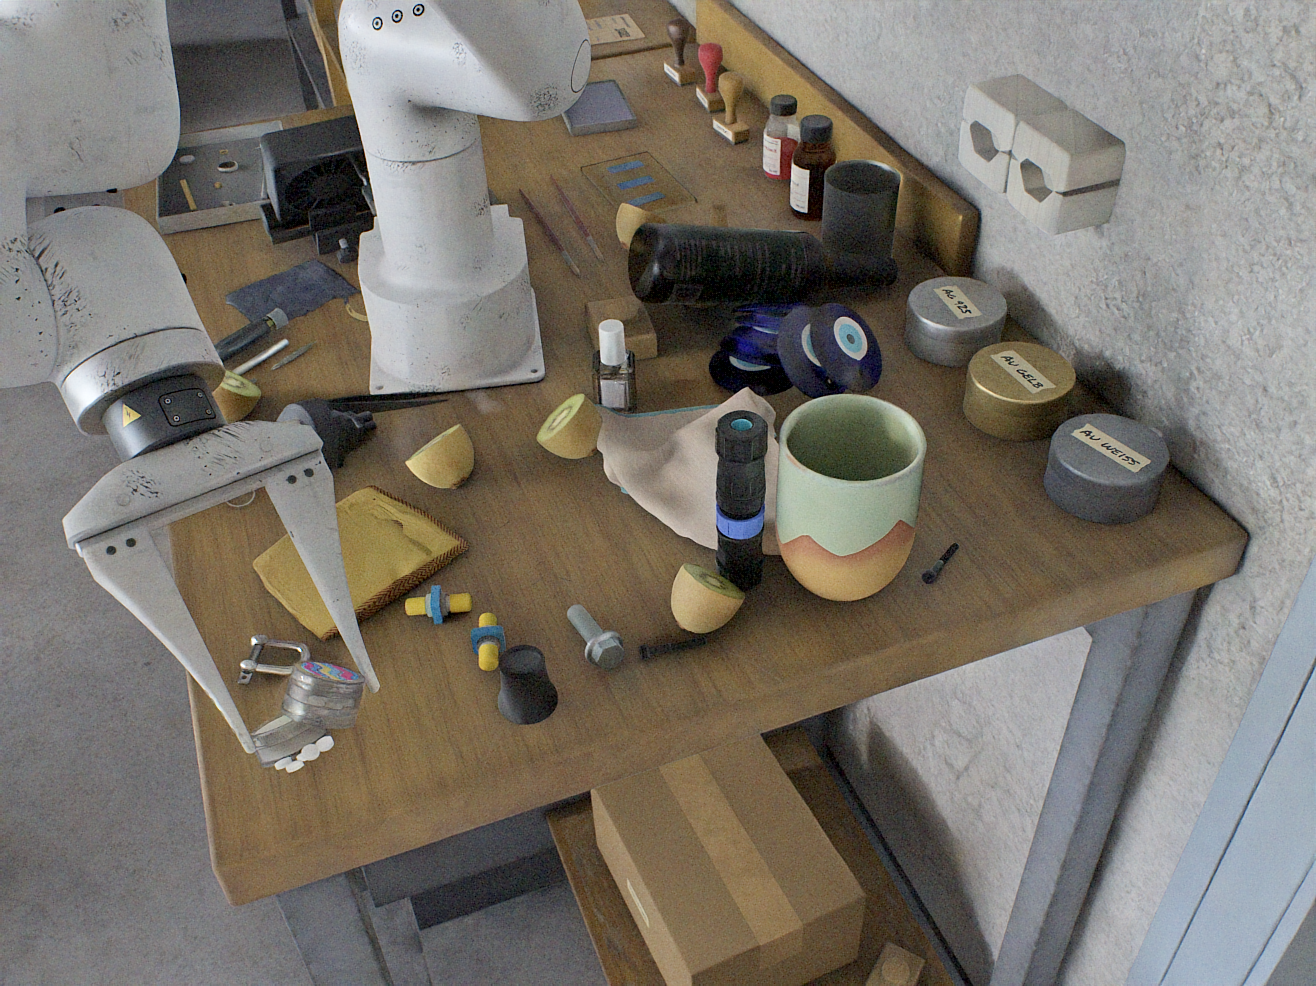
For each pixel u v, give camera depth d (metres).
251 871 0.648
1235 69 0.716
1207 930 0.950
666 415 0.906
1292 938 0.859
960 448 0.871
